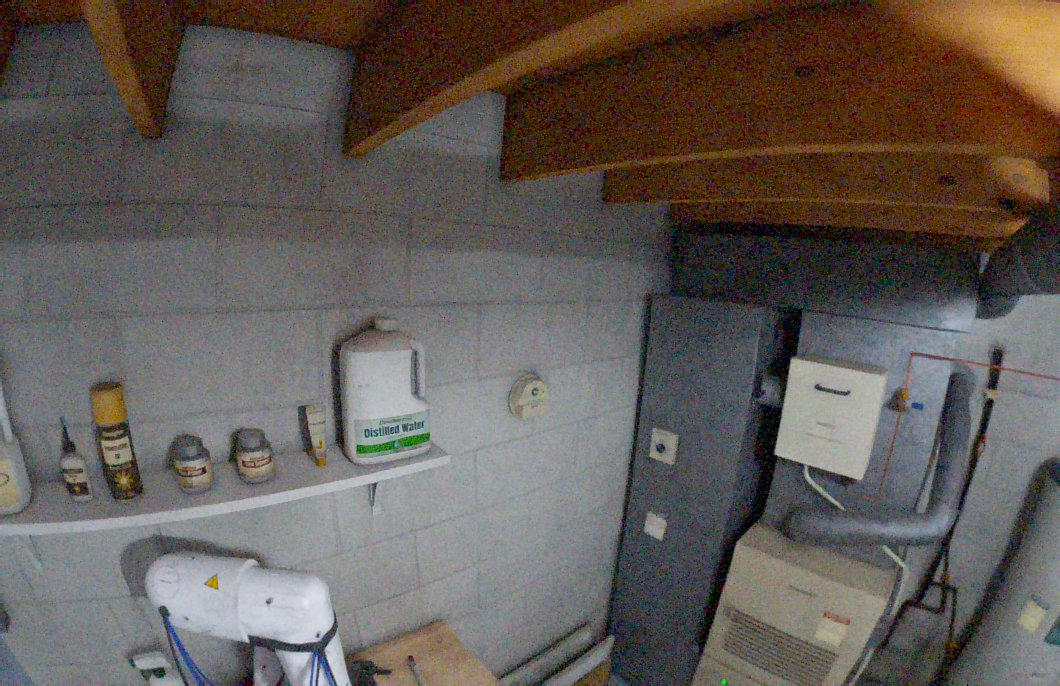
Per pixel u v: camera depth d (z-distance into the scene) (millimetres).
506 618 1327
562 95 894
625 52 761
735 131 621
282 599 427
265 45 628
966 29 341
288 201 734
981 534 1201
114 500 461
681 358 1458
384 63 627
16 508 289
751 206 1392
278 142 696
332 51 725
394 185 885
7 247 336
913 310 1064
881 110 457
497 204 1084
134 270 544
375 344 774
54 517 343
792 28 528
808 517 1157
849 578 1027
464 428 1112
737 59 602
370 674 800
